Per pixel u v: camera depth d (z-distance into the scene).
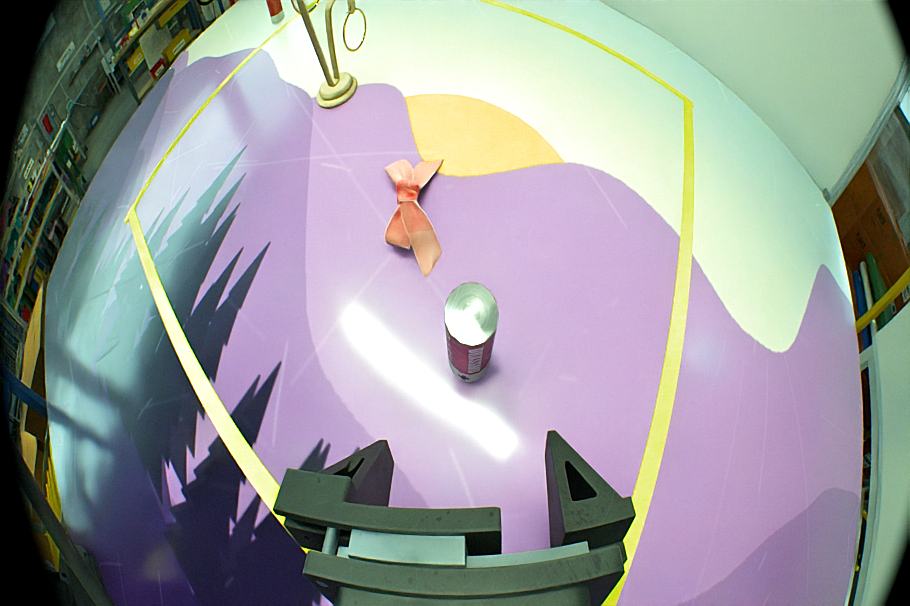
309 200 0.291
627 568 0.178
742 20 0.352
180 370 0.216
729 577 0.162
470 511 0.092
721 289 0.269
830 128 0.301
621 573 0.072
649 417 0.221
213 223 0.282
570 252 0.275
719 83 0.466
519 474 0.207
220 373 0.220
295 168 0.309
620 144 0.338
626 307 0.257
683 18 0.446
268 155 0.319
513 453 0.212
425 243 0.263
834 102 0.261
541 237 0.280
